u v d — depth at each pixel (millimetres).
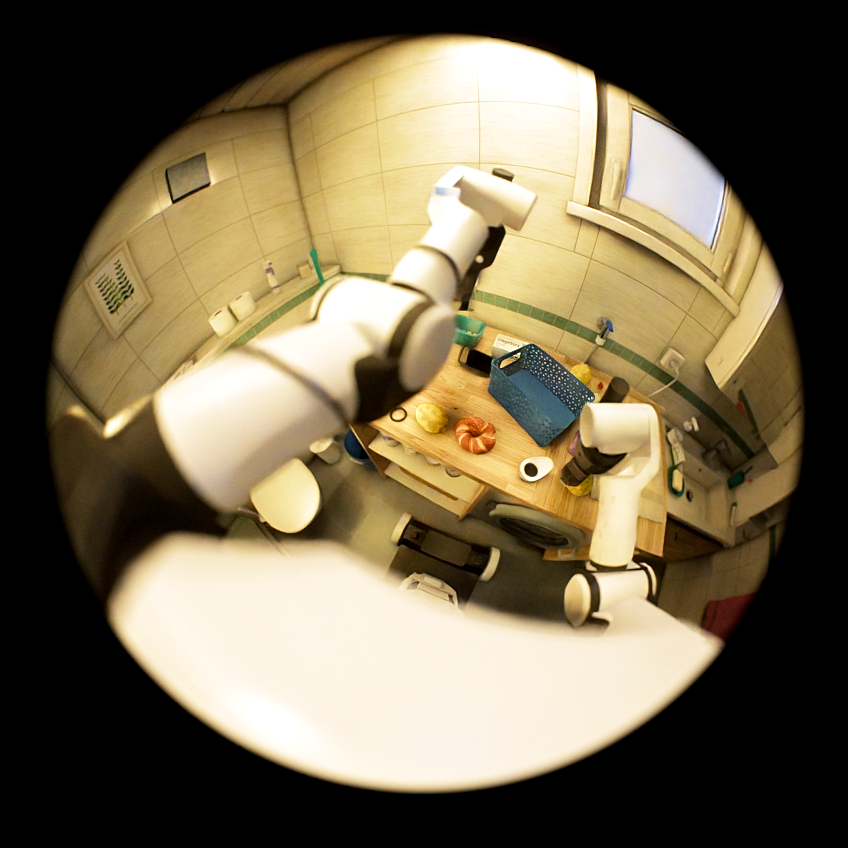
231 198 403
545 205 400
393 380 153
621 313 502
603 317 557
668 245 254
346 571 51
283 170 494
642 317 455
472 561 919
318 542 1159
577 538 601
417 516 1265
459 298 373
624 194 238
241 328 705
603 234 363
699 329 305
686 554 425
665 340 435
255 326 773
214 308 658
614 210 301
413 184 518
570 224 404
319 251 978
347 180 565
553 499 457
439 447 560
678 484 402
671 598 476
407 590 52
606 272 445
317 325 147
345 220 753
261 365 99
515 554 1081
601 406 244
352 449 1405
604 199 293
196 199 261
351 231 796
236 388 86
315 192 650
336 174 545
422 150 388
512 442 557
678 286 291
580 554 711
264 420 96
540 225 461
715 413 375
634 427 212
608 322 516
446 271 188
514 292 699
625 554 174
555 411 600
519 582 974
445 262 184
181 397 65
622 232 309
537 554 1061
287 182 565
